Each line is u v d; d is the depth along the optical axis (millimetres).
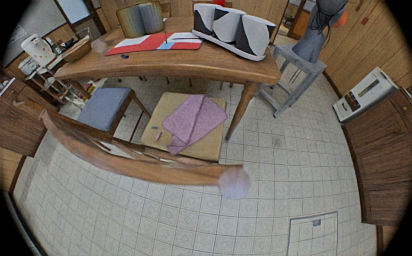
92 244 464
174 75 437
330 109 1205
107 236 530
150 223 636
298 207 676
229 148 943
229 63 327
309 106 1207
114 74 453
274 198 732
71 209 569
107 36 625
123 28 422
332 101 1294
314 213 629
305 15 1942
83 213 581
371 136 612
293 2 3710
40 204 484
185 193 764
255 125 1055
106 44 508
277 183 789
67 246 380
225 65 321
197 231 629
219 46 391
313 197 699
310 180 776
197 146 484
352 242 399
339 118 1084
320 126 1059
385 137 459
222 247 569
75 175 737
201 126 530
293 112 1147
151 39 448
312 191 726
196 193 766
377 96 550
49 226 410
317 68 589
